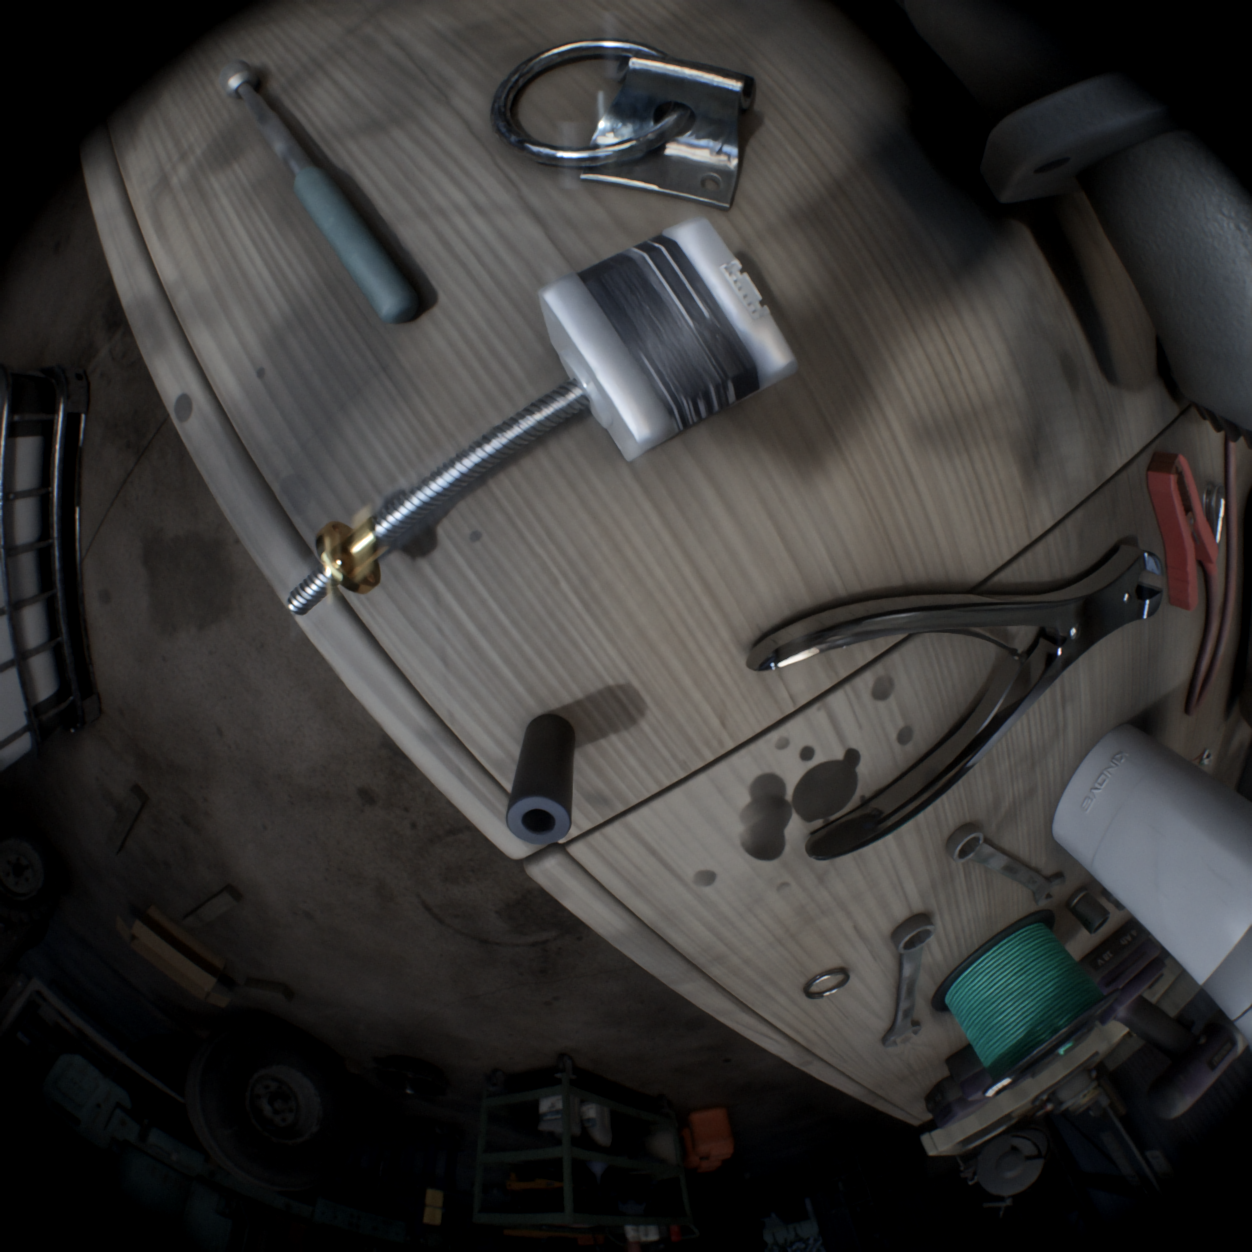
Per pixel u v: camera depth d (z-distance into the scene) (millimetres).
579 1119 1544
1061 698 181
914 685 166
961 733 166
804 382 125
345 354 108
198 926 1311
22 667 621
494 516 131
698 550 141
